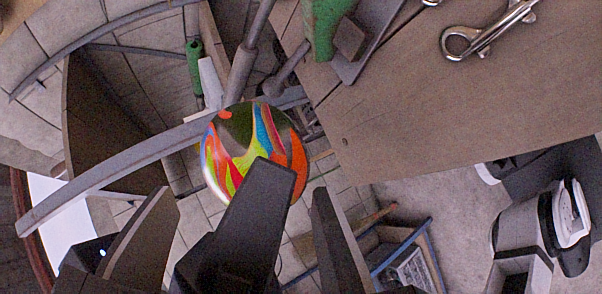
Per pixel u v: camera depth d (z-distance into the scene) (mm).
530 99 107
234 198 86
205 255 78
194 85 668
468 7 116
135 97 637
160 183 906
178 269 72
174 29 477
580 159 369
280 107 444
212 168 102
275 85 259
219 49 406
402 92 211
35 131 279
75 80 270
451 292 1349
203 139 110
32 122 246
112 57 393
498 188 854
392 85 217
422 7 150
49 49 173
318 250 83
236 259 81
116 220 937
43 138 339
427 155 215
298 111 1082
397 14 169
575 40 57
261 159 92
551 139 101
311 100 363
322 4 171
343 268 56
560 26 62
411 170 243
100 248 83
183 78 738
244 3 537
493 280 277
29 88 170
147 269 57
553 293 572
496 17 102
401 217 1587
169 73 653
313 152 1612
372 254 1551
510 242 294
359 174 334
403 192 1472
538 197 282
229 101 261
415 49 176
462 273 1208
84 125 308
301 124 1090
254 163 91
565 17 55
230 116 106
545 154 498
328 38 222
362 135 292
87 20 225
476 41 119
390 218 1708
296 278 1345
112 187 391
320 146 1646
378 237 1704
